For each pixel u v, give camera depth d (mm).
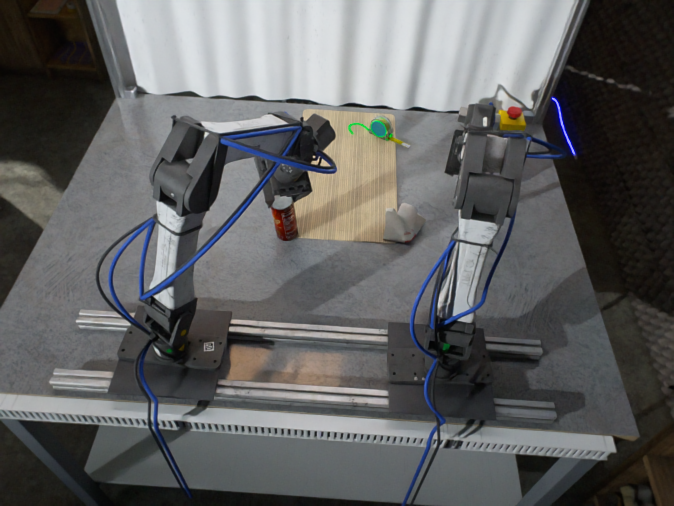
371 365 1113
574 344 1161
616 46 2672
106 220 1347
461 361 1073
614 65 2687
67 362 1095
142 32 1548
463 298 936
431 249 1321
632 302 2340
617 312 2316
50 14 2999
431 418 1044
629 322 2285
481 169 848
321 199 1415
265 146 948
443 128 1633
